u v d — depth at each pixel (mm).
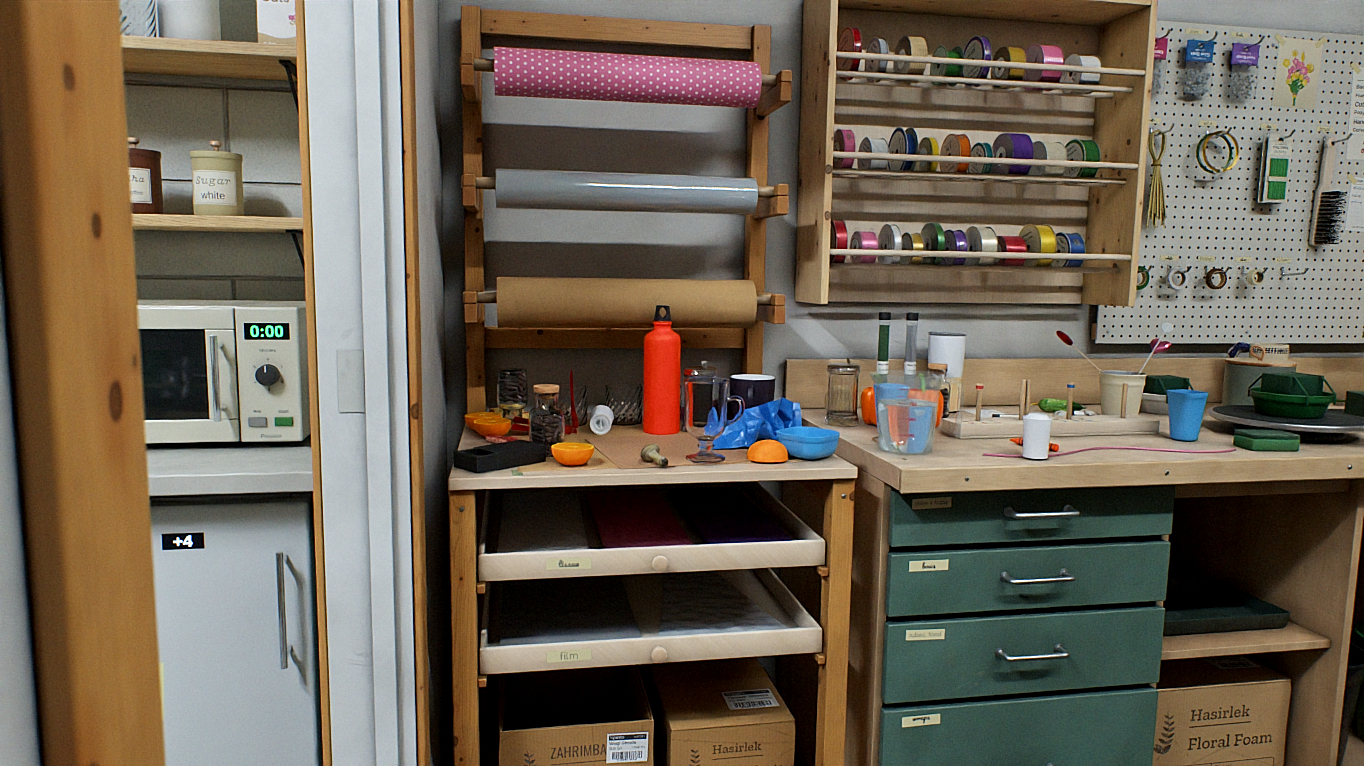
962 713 1683
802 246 2121
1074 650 1711
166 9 1720
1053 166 2072
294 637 1550
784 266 2180
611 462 1557
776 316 1923
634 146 2080
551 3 2007
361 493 1320
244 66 1793
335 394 1296
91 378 301
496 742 1995
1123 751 1760
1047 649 1699
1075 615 1701
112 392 317
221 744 1550
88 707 297
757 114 2043
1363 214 2418
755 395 1880
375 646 1341
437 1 1937
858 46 1974
